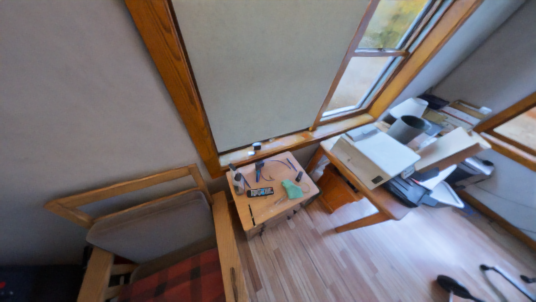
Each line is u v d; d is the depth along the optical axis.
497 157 1.458
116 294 0.676
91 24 0.280
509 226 1.496
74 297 0.757
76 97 0.350
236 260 0.704
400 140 1.082
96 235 0.560
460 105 1.444
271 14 0.472
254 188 0.838
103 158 0.499
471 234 1.464
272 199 0.801
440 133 1.634
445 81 1.636
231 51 0.502
